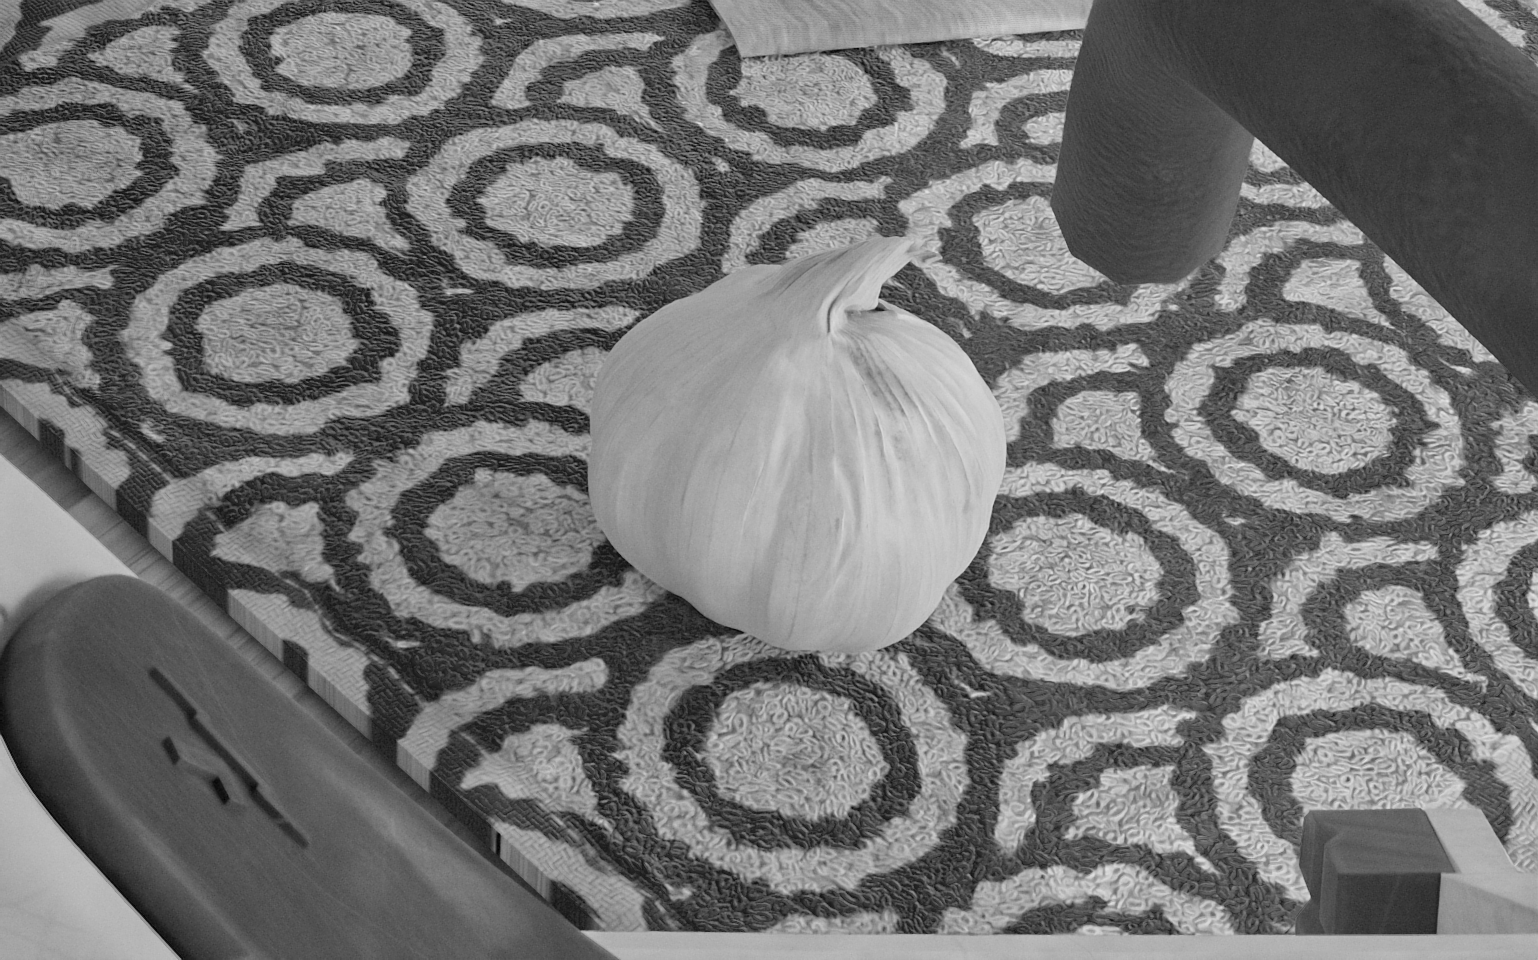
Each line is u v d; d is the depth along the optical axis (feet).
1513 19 1.852
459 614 1.353
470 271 1.538
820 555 1.284
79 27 1.654
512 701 1.317
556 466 1.436
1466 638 1.427
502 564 1.381
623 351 1.337
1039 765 1.330
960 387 1.335
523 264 1.548
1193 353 1.564
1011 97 1.718
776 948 0.717
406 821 0.369
